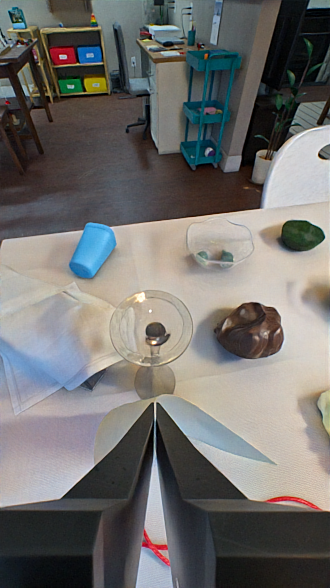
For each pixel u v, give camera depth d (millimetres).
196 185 2066
